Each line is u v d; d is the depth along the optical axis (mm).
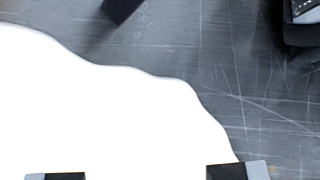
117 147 339
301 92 392
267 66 388
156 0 376
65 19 363
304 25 361
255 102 384
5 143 333
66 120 332
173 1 379
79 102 329
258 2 391
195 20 381
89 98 328
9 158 335
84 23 365
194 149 337
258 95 385
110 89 328
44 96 326
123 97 330
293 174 385
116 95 329
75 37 363
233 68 383
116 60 367
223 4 386
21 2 358
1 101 324
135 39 371
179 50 377
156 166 342
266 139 383
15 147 335
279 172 383
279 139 385
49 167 340
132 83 328
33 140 335
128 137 337
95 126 334
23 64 318
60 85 325
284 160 385
